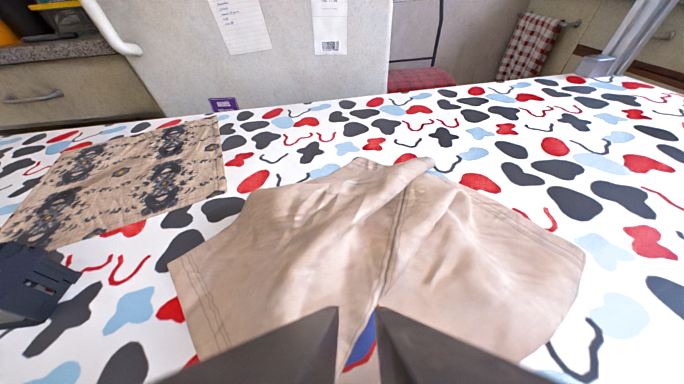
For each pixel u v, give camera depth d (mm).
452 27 1033
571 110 396
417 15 994
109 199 312
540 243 217
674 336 161
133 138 437
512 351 139
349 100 495
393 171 230
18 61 533
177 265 229
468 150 335
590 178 277
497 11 1000
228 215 276
